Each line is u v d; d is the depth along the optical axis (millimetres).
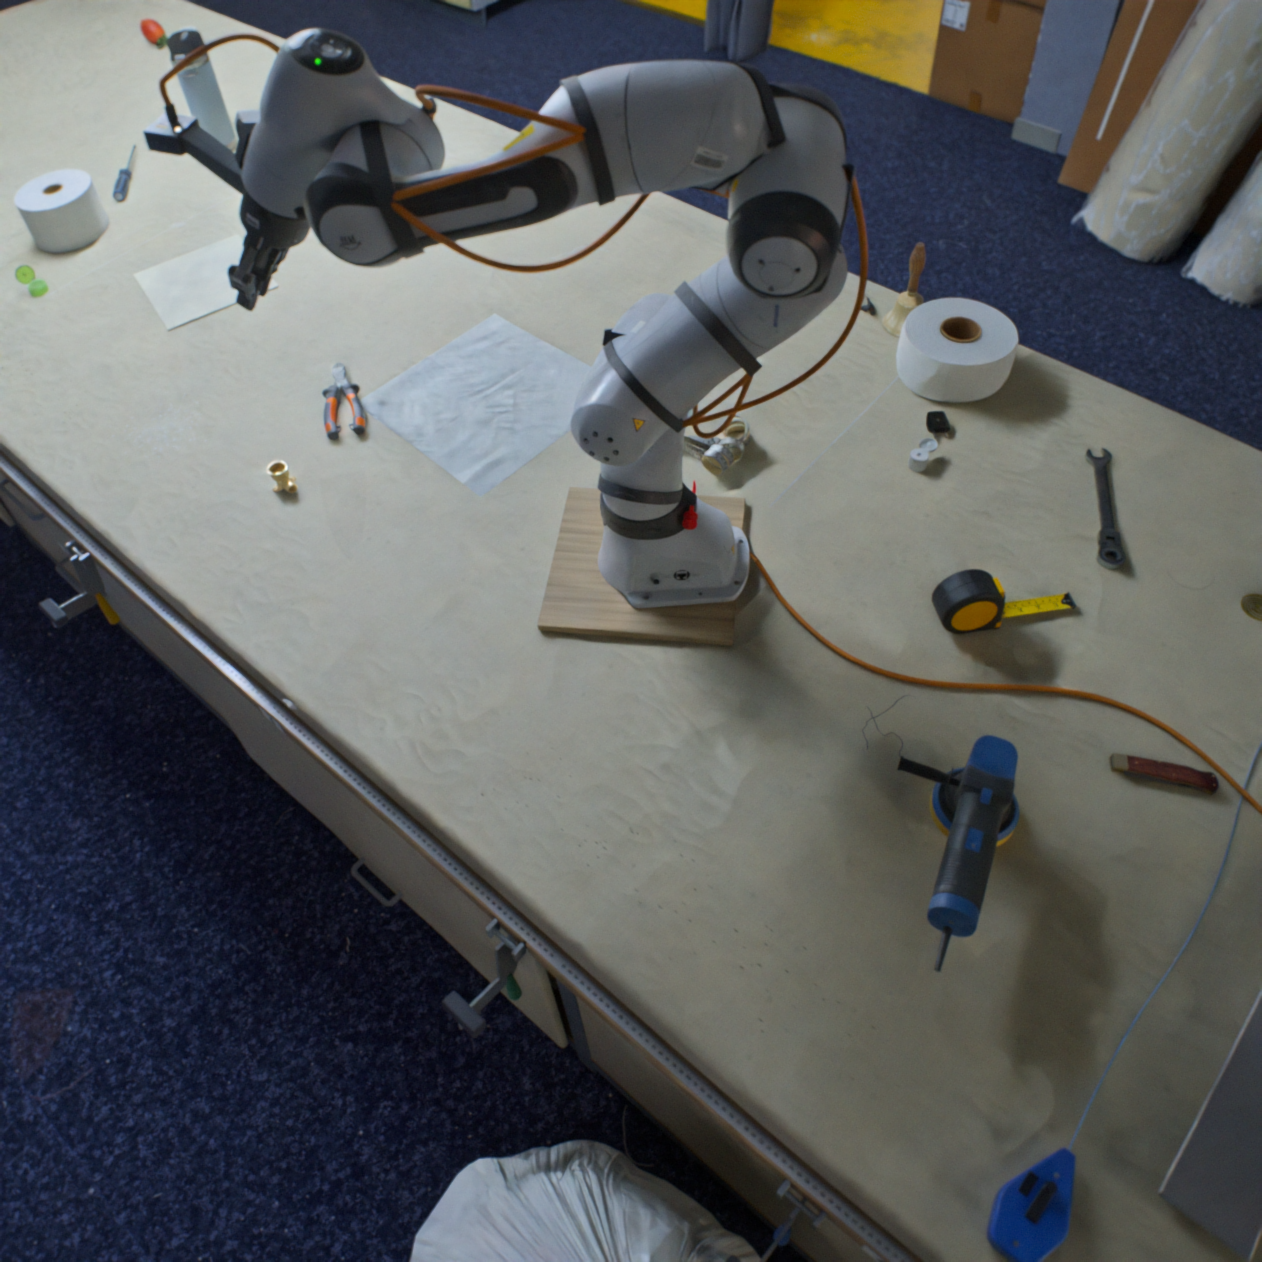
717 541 1441
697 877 1231
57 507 1742
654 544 1412
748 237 924
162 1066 1921
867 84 4142
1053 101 3661
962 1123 1055
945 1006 1128
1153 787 1279
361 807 1661
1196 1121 1026
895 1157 1039
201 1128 1851
